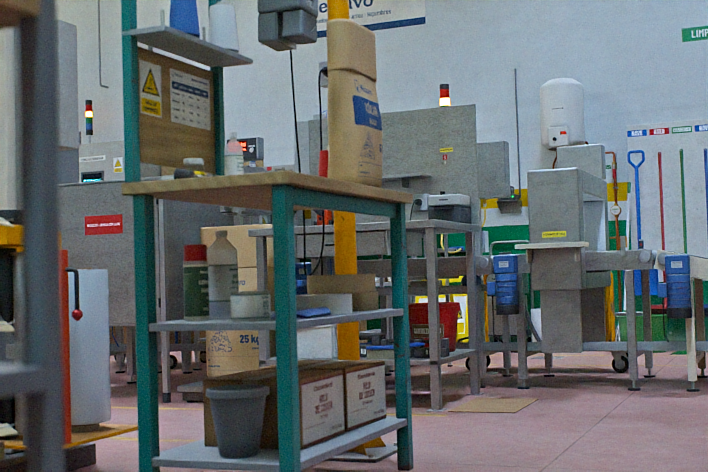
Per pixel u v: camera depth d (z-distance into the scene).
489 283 5.277
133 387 5.995
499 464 3.214
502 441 3.654
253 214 5.596
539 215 5.156
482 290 6.023
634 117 8.119
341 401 2.888
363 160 3.020
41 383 1.018
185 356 6.819
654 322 7.319
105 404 3.242
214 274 2.748
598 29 8.245
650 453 3.325
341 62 2.999
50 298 1.035
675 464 3.125
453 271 5.452
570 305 5.155
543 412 4.380
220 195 2.717
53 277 1.041
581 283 5.069
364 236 4.669
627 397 4.808
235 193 2.670
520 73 8.485
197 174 2.753
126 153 2.618
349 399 2.947
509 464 3.209
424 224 4.538
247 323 2.485
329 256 5.151
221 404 2.533
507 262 5.232
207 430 2.739
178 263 5.334
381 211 3.072
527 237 8.428
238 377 2.771
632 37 8.140
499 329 8.072
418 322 4.976
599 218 5.827
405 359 3.170
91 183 5.387
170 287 5.254
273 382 2.670
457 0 8.713
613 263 5.129
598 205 5.831
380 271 5.614
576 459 3.259
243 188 2.534
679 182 7.962
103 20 10.130
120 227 5.308
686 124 7.953
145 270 2.599
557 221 5.120
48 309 1.032
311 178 2.539
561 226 5.112
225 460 2.519
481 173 6.146
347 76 3.005
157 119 2.750
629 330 5.091
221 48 2.846
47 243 1.035
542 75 8.413
